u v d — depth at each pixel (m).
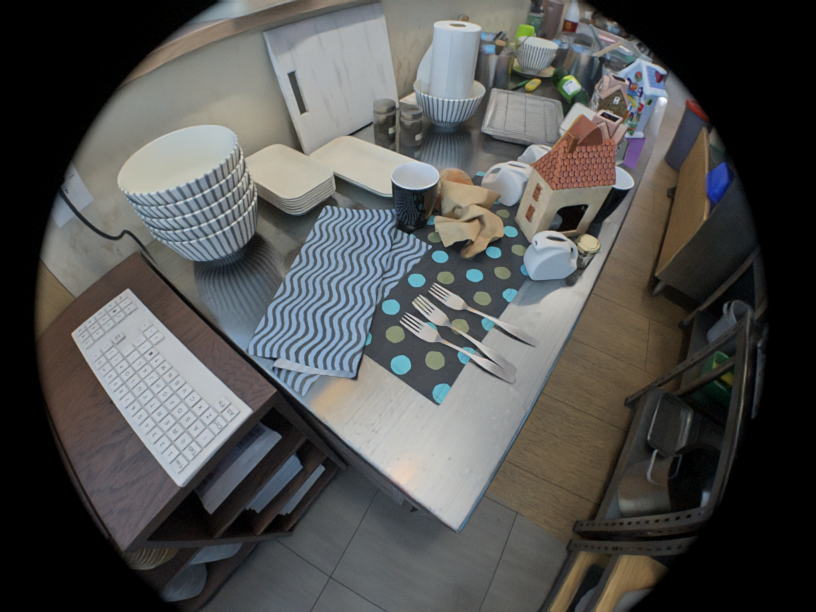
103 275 0.543
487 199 0.561
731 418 0.595
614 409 1.229
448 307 0.511
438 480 0.375
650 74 0.715
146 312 0.488
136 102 0.439
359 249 0.571
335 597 0.892
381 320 0.495
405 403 0.425
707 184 1.235
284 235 0.597
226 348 0.465
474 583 0.918
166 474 0.366
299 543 0.973
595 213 0.564
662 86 0.731
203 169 0.520
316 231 0.601
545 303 0.519
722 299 1.280
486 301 0.518
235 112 0.600
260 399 0.425
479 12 1.021
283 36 0.564
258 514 0.740
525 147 0.790
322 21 0.607
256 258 0.564
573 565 0.862
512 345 0.476
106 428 0.392
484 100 0.946
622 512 0.864
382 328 0.487
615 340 1.404
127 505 0.341
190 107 0.523
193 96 0.516
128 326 0.471
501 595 0.897
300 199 0.581
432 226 0.614
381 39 0.743
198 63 0.485
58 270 0.464
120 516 0.332
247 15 0.465
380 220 0.607
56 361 0.442
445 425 0.410
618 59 1.097
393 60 0.858
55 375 0.428
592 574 0.840
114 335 0.459
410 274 0.547
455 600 0.892
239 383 0.436
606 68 1.012
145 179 0.462
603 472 1.098
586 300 0.525
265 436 0.609
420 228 0.604
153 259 0.564
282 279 0.538
